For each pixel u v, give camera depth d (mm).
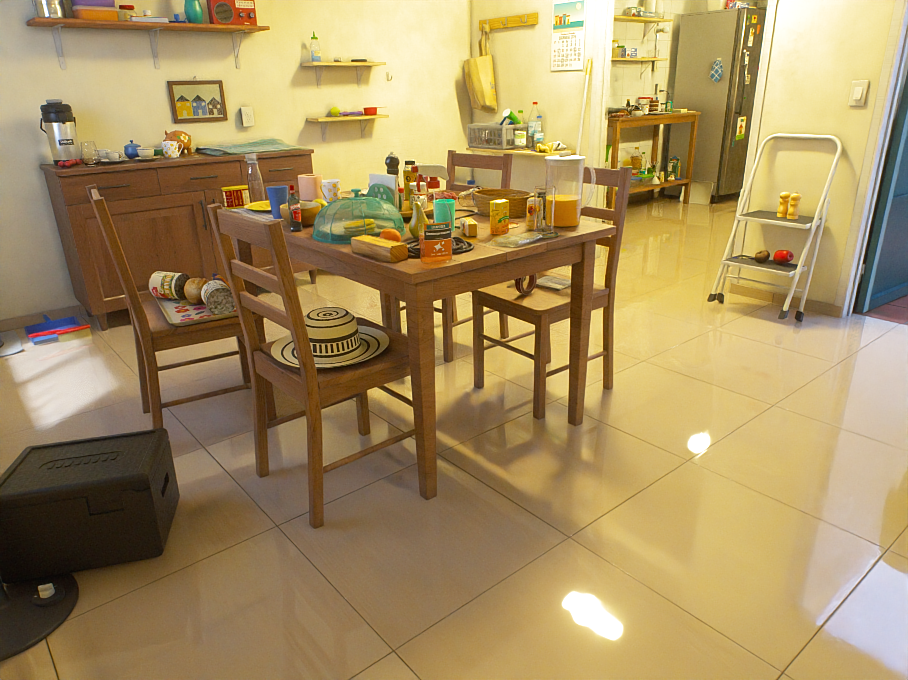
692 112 6385
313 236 2091
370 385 1899
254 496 2061
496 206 2052
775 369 2865
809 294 3553
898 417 2438
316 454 1827
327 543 1840
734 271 3847
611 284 2524
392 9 4542
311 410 1777
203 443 2379
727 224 5743
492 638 1510
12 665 1470
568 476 2124
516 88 4804
